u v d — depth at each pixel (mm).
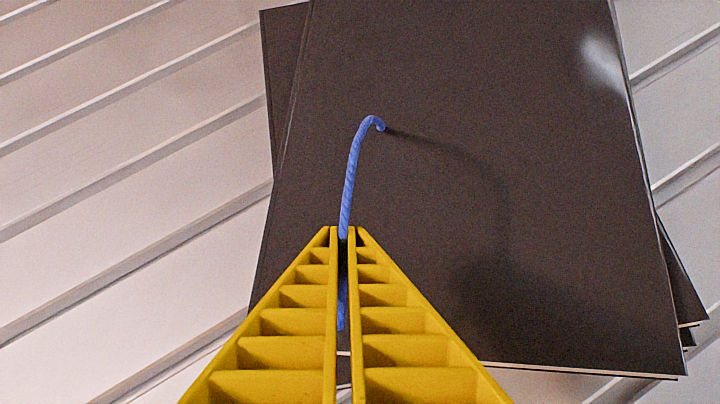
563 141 254
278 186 256
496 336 212
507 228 235
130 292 266
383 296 135
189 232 286
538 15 296
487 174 249
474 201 243
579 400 223
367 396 104
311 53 297
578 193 240
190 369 244
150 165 305
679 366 201
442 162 254
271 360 114
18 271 277
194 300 261
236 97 323
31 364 252
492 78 277
